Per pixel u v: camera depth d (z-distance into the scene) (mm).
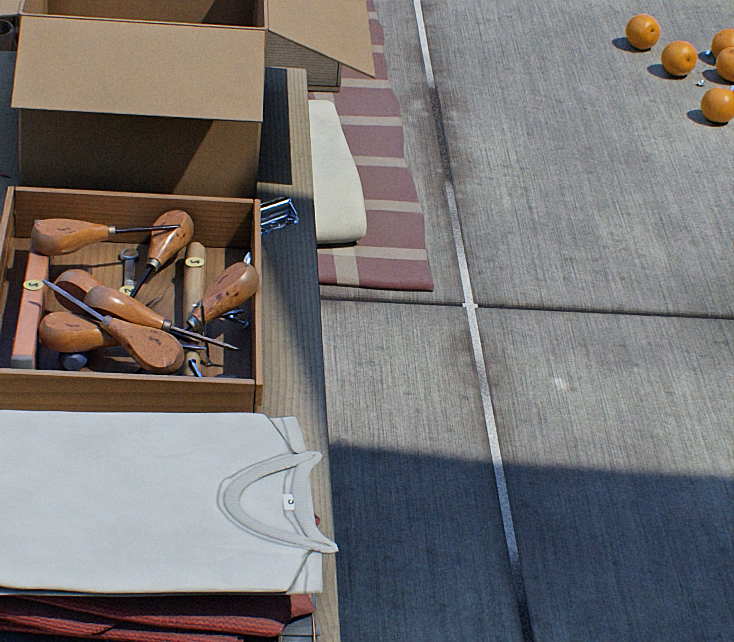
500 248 3500
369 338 3222
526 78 4083
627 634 2678
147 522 1926
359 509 2849
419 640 2629
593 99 4030
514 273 3434
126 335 2241
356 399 3076
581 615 2701
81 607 1859
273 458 2032
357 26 2695
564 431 3056
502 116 3929
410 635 2636
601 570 2785
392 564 2754
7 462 1976
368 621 2651
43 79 2454
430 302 3339
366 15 2742
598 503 2913
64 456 1996
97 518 1924
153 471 1992
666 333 3318
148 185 2643
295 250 2572
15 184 2647
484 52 4169
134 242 2525
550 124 3919
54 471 1976
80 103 2438
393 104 3904
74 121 2589
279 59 3885
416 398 3093
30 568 1841
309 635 1924
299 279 2514
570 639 2659
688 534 2871
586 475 2967
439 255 3461
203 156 2626
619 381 3185
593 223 3605
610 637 2669
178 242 2460
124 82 2465
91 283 2312
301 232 2611
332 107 3635
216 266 2499
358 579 2721
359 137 3777
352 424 3020
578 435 3051
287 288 2493
